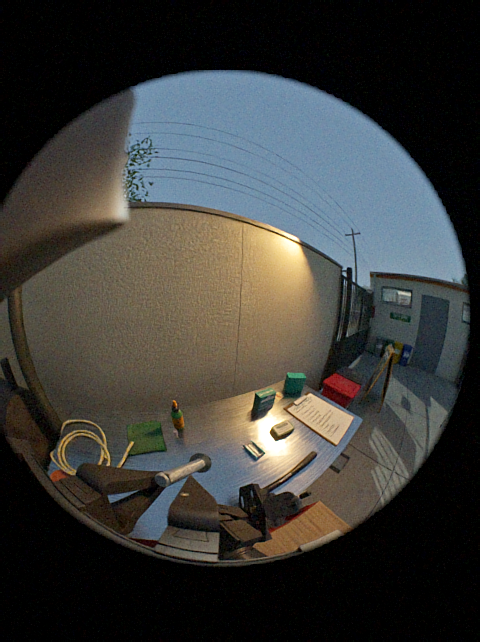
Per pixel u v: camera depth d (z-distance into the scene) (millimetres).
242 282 900
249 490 132
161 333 760
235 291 892
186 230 705
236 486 205
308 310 1229
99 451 207
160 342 766
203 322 847
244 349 999
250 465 280
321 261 1224
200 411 539
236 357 987
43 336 413
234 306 907
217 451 341
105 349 637
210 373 928
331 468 497
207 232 753
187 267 752
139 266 649
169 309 756
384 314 2445
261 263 931
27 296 301
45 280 381
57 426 188
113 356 662
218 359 932
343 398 890
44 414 151
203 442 376
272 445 353
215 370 939
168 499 137
